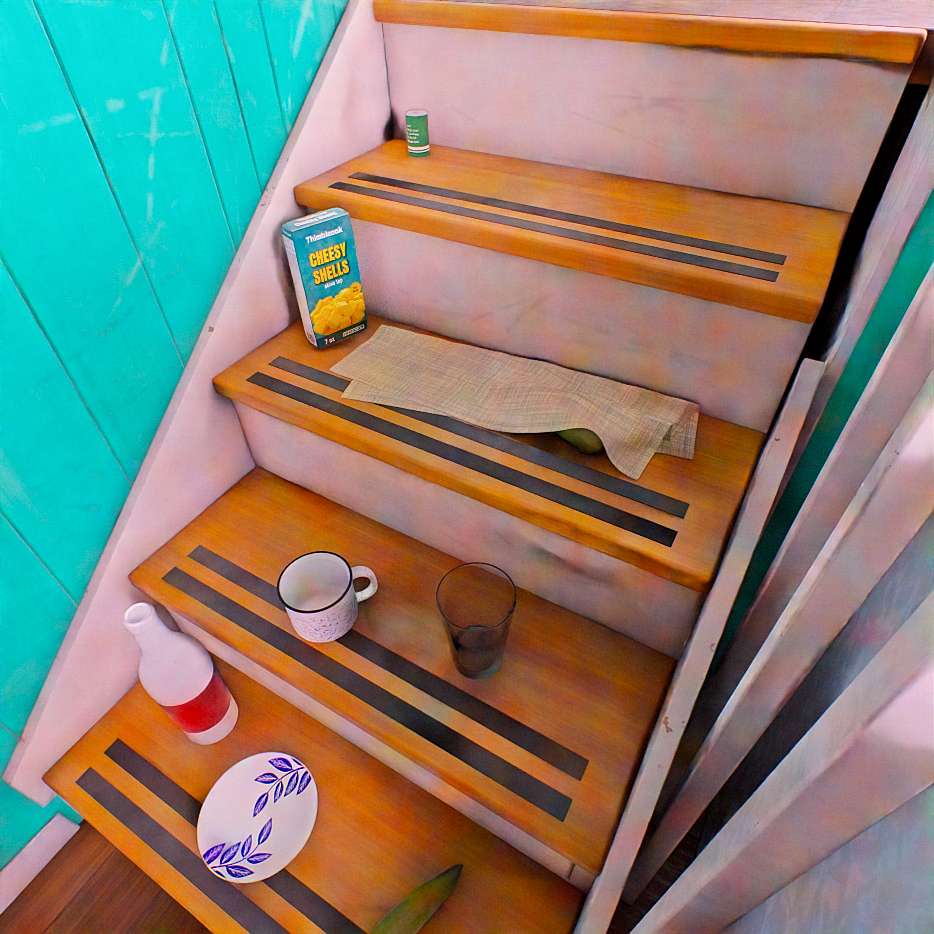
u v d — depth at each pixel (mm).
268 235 867
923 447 270
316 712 852
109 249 701
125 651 899
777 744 674
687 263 673
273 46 796
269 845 764
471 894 732
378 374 855
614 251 699
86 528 798
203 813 776
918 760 188
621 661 741
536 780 645
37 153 607
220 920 719
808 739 240
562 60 824
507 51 853
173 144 725
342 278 868
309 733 875
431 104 957
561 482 698
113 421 779
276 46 800
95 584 822
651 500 674
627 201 806
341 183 875
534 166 912
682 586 655
